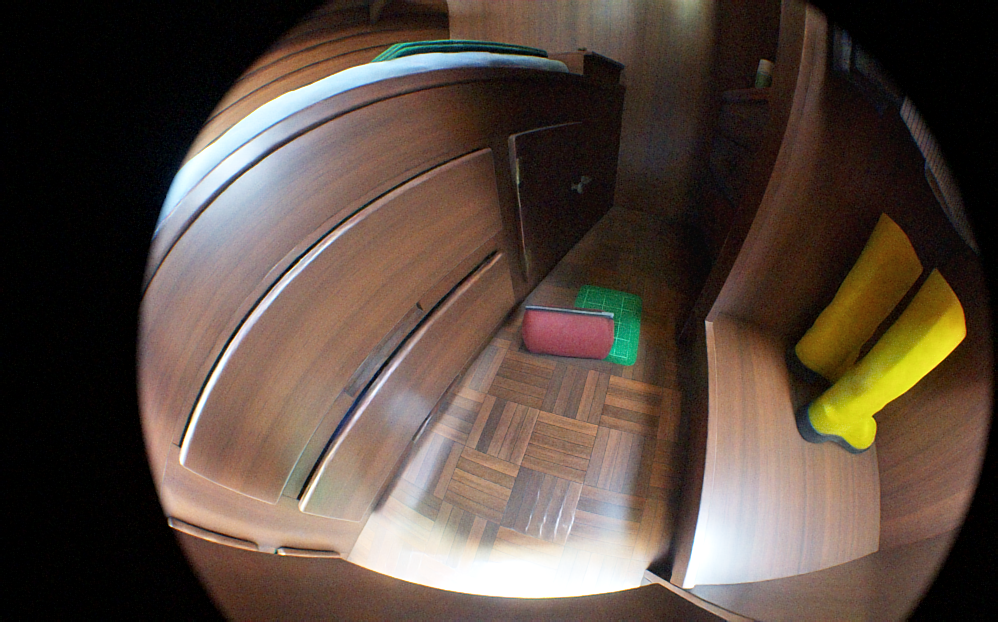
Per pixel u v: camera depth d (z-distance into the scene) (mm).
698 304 499
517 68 248
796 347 399
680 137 702
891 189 114
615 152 805
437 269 351
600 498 427
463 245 379
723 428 359
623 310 676
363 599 117
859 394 213
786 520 260
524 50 282
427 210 282
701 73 446
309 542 214
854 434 277
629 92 607
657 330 643
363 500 327
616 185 968
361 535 342
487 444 481
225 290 84
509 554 365
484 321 528
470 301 459
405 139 203
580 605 189
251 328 118
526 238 543
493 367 578
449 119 236
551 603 199
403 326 368
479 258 459
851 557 175
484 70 209
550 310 519
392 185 228
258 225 97
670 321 661
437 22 315
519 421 509
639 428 502
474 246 404
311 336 195
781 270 365
